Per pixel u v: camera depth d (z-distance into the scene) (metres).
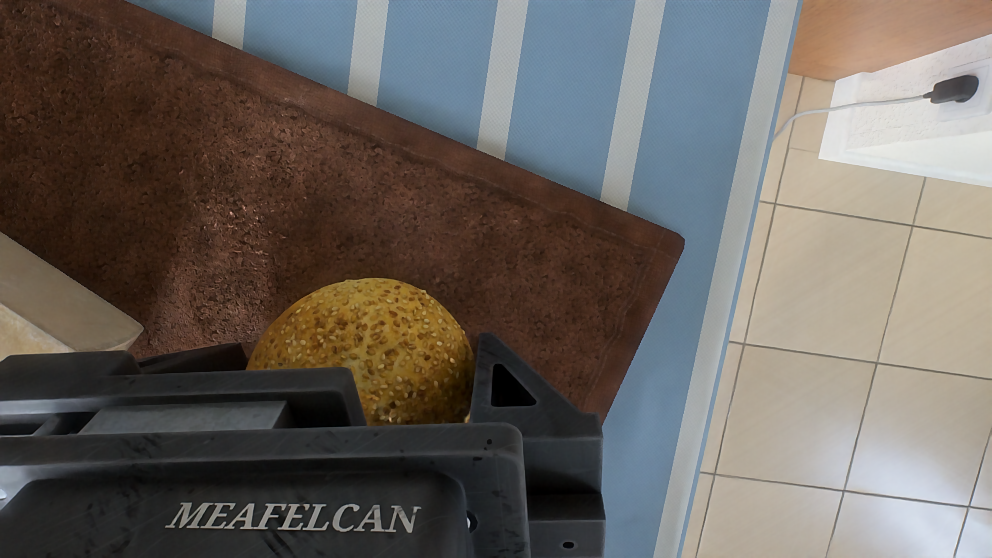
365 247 0.174
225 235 0.172
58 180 0.168
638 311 0.181
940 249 1.099
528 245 0.176
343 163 0.170
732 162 0.179
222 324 0.176
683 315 0.186
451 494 0.088
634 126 0.176
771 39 0.174
